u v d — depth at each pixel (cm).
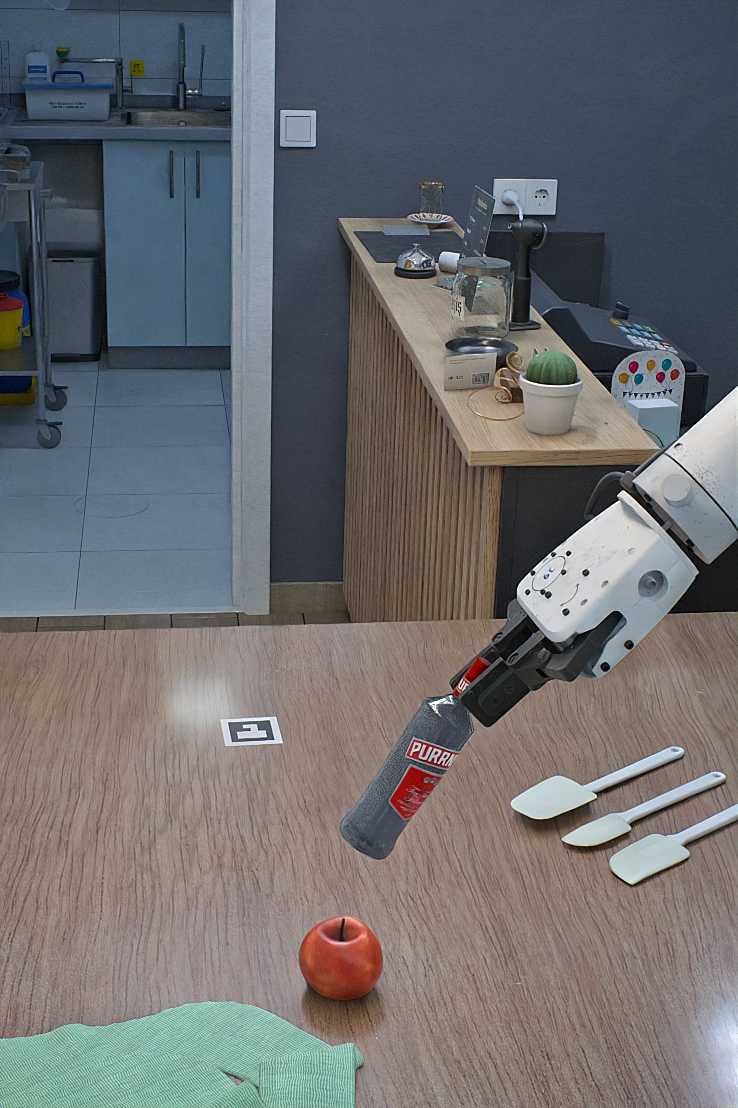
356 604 392.4
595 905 159.3
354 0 369.5
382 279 326.0
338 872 163.4
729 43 383.2
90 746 185.5
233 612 421.4
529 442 232.6
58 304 624.5
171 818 171.8
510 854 167.4
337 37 372.0
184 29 610.3
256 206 382.3
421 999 145.0
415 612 301.2
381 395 340.0
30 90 593.5
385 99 378.5
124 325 615.2
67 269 619.6
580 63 380.8
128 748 185.4
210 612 420.8
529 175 389.0
